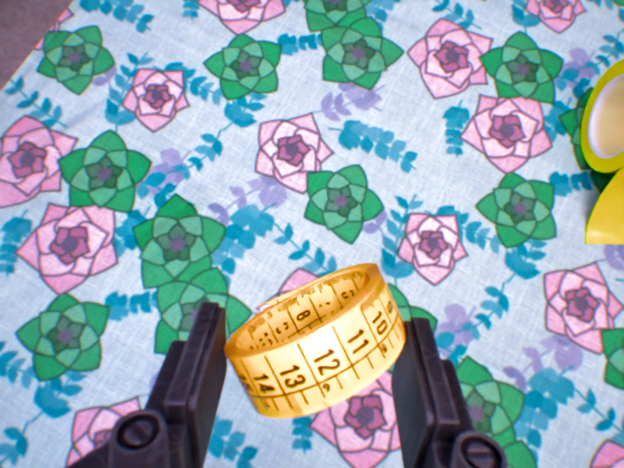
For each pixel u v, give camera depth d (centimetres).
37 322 35.9
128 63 41.1
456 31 42.9
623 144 39.1
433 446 11.0
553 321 37.1
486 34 42.9
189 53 41.5
